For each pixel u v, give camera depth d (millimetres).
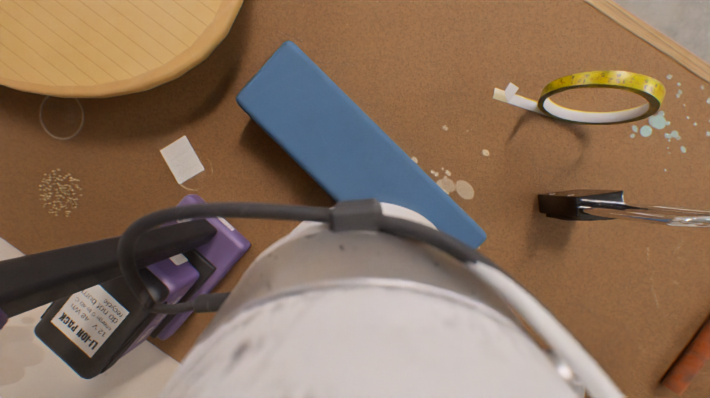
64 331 227
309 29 302
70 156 330
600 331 303
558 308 304
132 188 328
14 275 129
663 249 293
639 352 302
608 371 306
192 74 314
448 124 299
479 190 301
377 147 256
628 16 280
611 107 287
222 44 309
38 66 261
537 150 295
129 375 298
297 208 54
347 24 299
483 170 300
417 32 294
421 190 256
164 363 332
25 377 247
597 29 283
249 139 314
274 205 55
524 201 299
